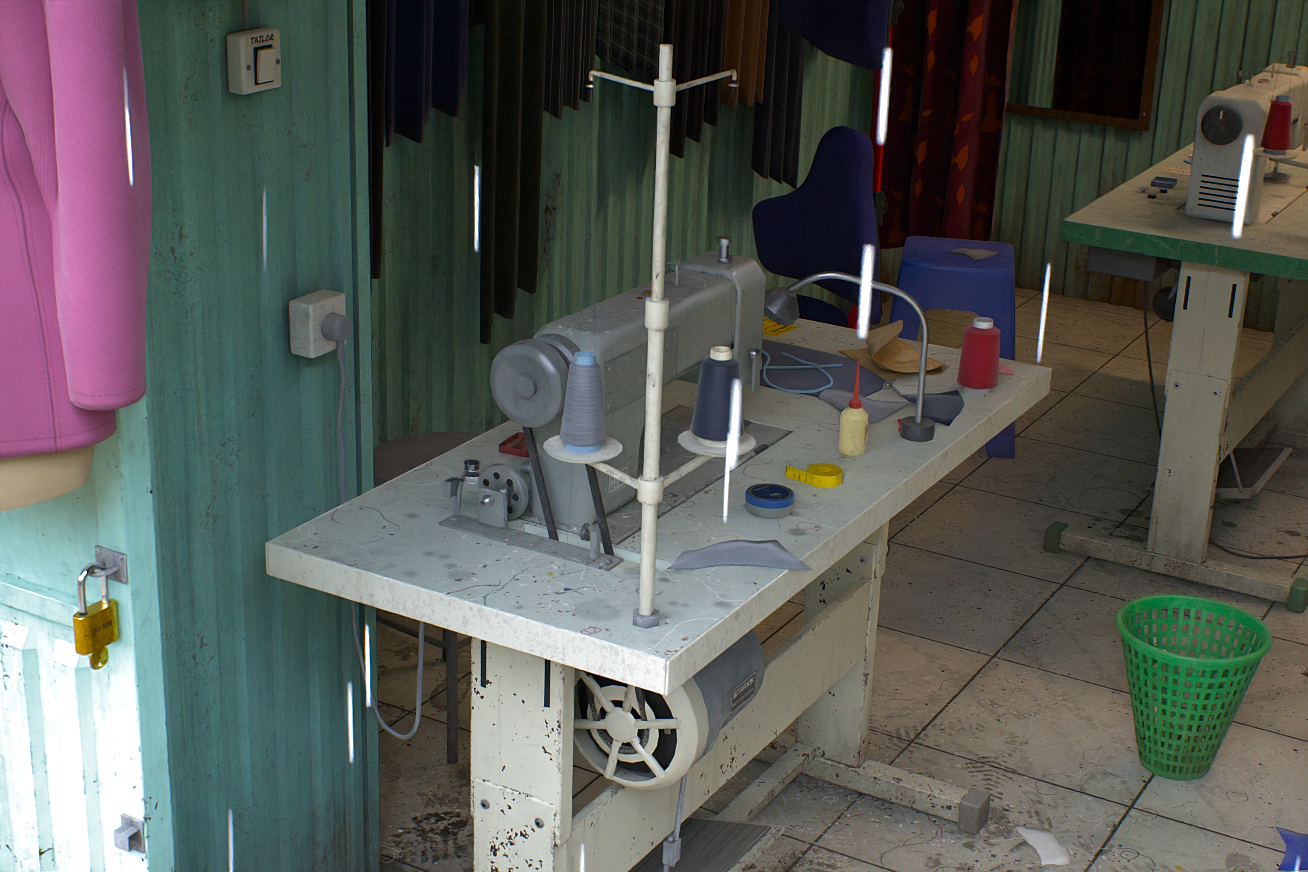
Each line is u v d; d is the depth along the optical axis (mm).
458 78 3691
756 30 4697
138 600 1954
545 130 4245
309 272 2645
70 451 1785
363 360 2788
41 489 1775
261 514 2678
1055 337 5822
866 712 3326
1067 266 6191
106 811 2090
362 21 2632
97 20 1607
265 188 2534
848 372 3066
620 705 2492
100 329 1701
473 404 4206
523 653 2385
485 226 3874
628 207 4601
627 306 2521
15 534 2027
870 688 3319
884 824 3283
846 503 2574
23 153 1677
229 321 2528
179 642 2585
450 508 2513
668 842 2704
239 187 2504
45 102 1658
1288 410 4973
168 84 2355
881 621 4001
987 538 4414
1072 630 3993
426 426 4083
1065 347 5735
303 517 2760
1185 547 4198
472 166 4026
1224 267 3875
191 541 2562
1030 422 5131
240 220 2519
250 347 2587
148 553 1953
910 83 5467
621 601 2276
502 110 3864
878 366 3054
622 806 2600
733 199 5057
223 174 2461
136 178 1686
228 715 2705
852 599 3170
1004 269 4779
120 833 2027
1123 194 4241
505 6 3789
